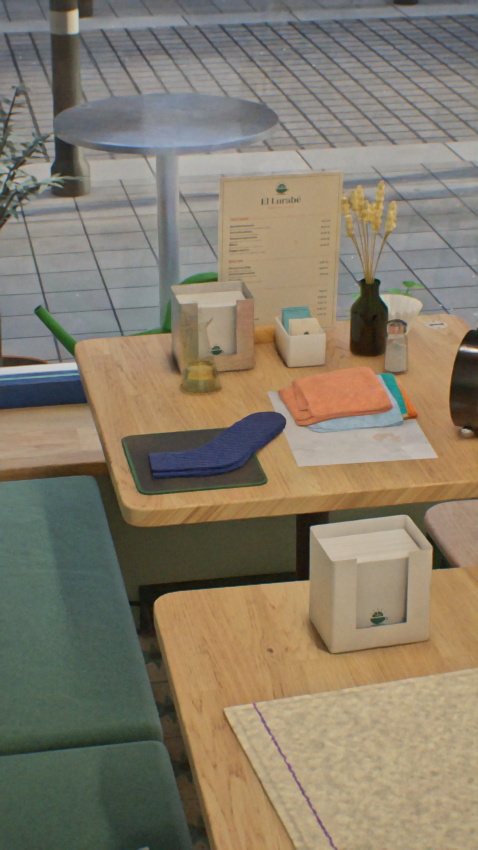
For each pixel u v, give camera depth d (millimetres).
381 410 2766
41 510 3124
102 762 2407
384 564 2110
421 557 2103
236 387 2909
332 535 2171
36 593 2845
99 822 2282
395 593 2130
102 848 2232
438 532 3070
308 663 2106
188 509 2505
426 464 2626
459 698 2026
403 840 1783
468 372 2658
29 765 2401
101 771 2387
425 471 2604
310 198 3001
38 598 2830
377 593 2123
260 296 3075
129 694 2565
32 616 2776
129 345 3091
